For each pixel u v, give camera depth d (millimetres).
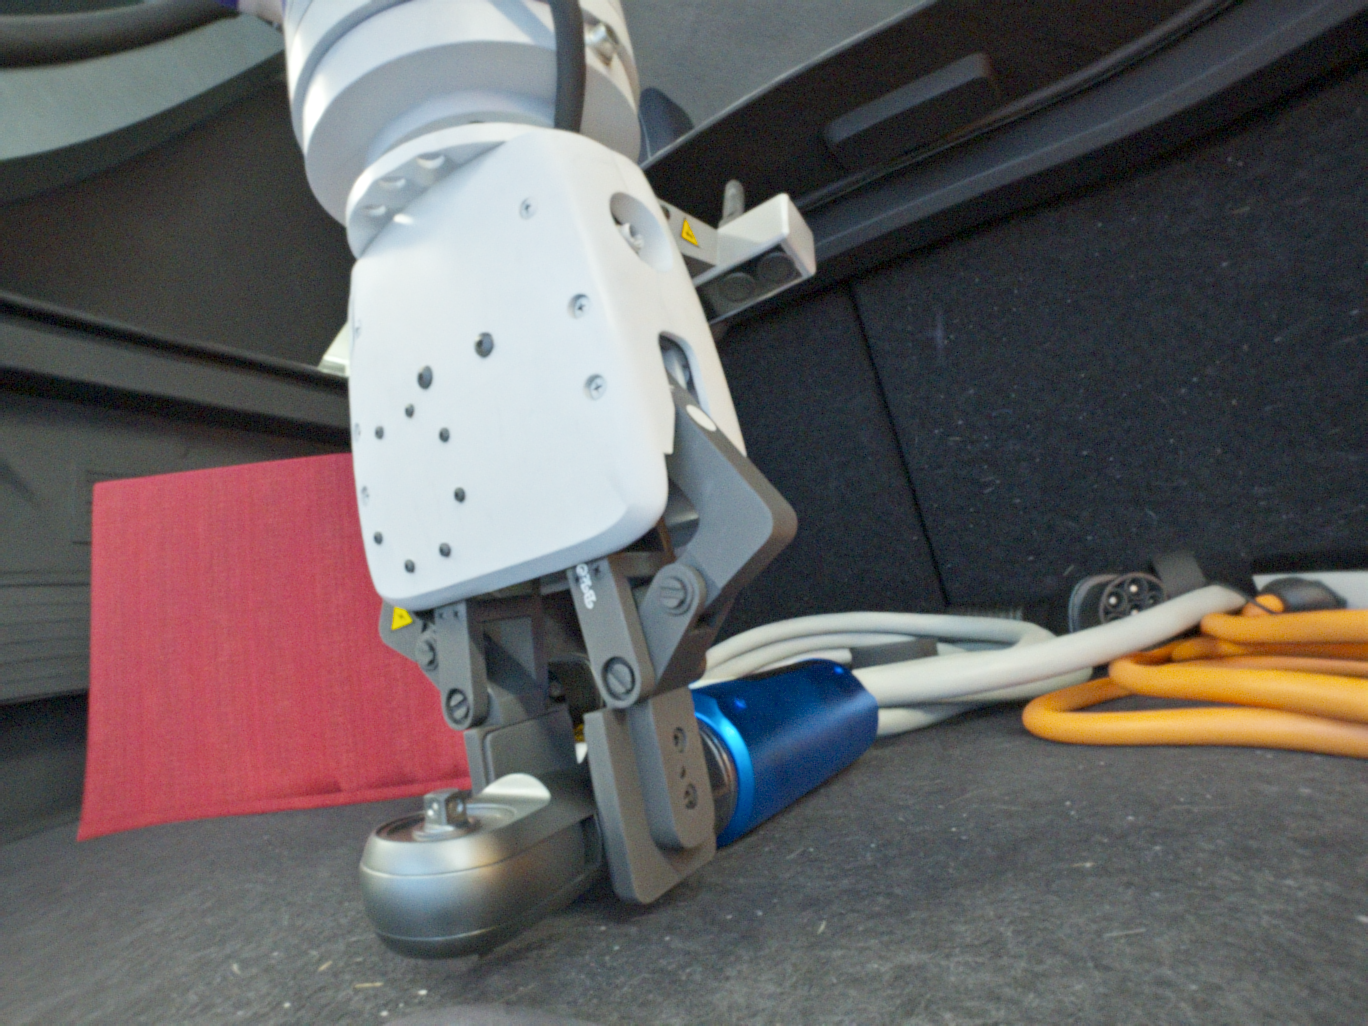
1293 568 402
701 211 536
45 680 482
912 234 540
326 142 176
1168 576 439
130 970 162
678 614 149
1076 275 542
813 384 670
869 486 670
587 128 194
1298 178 469
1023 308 568
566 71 166
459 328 165
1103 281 534
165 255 700
